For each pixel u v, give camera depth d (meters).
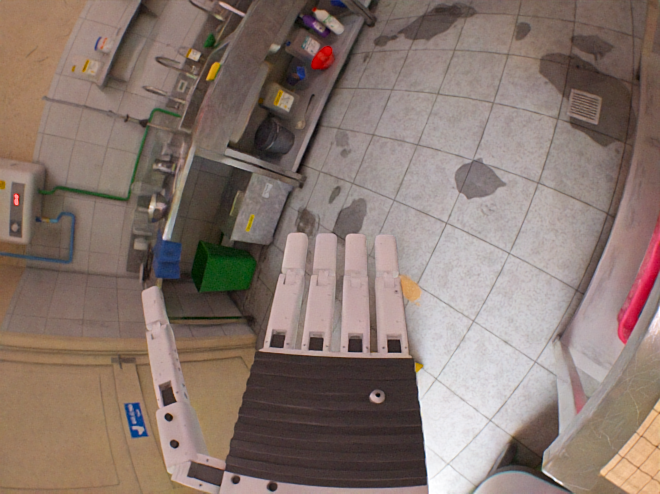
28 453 0.460
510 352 0.844
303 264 0.174
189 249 2.155
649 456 0.092
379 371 0.110
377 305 0.153
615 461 0.121
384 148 1.366
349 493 0.070
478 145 1.013
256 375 0.109
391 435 0.085
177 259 1.391
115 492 0.601
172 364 0.121
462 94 1.068
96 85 1.154
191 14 1.297
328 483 0.072
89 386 0.974
